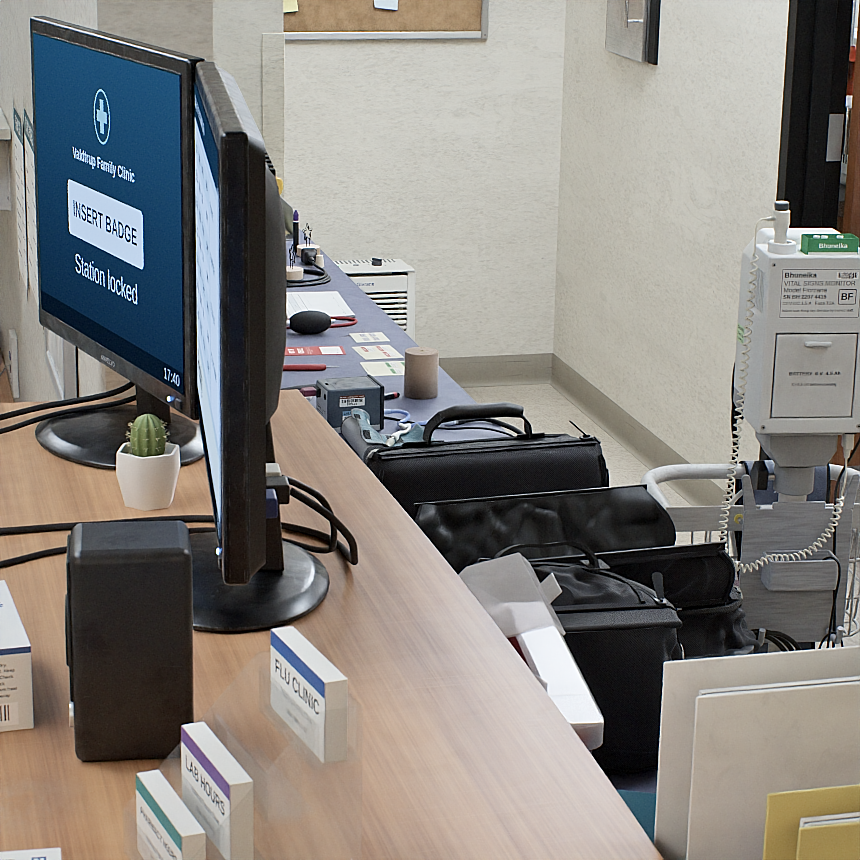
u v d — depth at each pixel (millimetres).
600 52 6455
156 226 1964
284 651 1280
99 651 1401
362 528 1902
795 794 1153
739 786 1299
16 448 2116
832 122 5138
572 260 6821
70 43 2105
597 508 2530
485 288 6951
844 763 1313
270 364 1535
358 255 6813
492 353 7020
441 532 2466
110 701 1412
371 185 6759
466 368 7008
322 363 3698
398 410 3358
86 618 1393
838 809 1163
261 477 1528
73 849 1308
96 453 2067
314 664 1247
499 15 6709
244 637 1647
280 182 4606
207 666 1590
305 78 6612
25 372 3670
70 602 1395
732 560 2392
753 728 1290
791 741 1299
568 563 2306
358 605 1718
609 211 6449
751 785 1301
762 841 1314
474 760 1442
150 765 1425
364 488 2014
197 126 1787
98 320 2129
